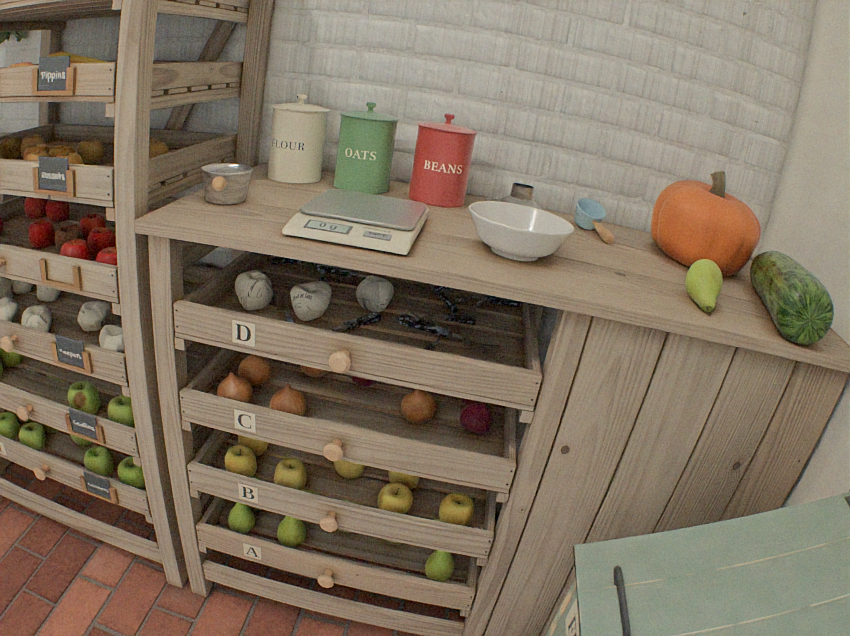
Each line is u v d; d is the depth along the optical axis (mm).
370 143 1072
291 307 1055
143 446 1032
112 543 1210
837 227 886
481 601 1082
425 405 1061
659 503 927
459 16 1099
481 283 777
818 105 965
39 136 1042
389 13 1113
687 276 836
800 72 1019
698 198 963
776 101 1061
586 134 1171
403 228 841
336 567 1092
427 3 1094
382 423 1067
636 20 1046
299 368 1201
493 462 925
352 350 871
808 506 611
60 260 878
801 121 1041
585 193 1228
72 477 1119
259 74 1159
